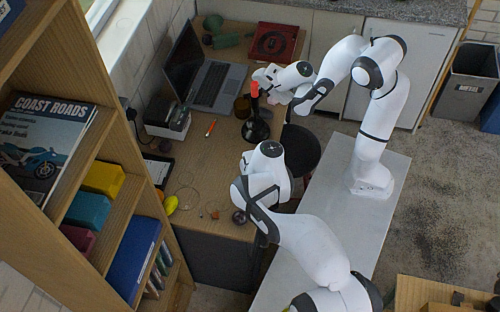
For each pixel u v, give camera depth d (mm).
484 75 2768
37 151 973
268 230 1075
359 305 947
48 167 948
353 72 1390
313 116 2927
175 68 1926
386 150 2015
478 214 2489
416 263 2337
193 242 1832
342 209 1851
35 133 1003
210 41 2189
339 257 952
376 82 1372
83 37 885
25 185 924
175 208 1690
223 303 2246
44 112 1038
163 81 2150
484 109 2821
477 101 2698
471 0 2543
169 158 1864
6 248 1074
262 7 2287
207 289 2289
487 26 2652
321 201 1875
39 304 1443
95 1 1735
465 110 2780
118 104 1062
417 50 2275
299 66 1670
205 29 2287
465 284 2267
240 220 1644
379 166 1843
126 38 1655
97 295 1280
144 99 1968
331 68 1528
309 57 2489
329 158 1999
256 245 1897
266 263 2360
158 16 1954
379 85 1393
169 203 1669
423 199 2552
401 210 2516
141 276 1488
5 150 977
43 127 1012
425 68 2358
